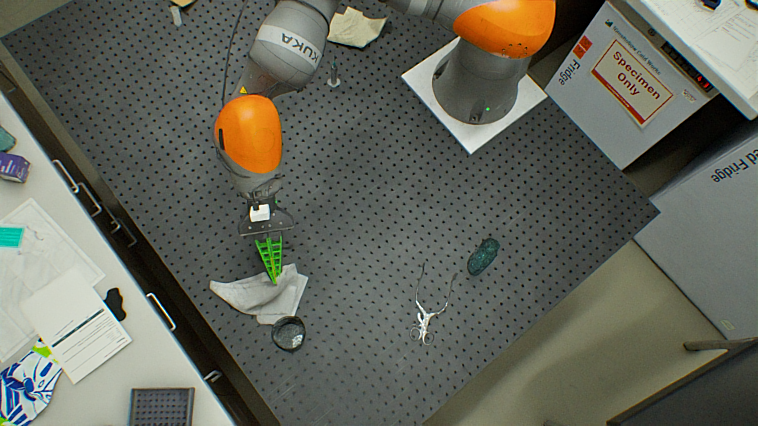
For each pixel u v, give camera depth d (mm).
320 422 1353
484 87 1493
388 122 1608
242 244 1467
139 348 1285
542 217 1560
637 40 1864
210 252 1454
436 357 1422
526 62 1606
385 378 1396
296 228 1492
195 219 1477
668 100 1906
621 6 1841
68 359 1260
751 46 1680
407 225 1520
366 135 1590
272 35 1158
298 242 1481
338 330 1422
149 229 1459
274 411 1352
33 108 2170
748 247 1908
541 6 1230
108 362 1271
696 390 1769
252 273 1447
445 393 1409
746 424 1747
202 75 1604
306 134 1576
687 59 1692
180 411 1242
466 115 1587
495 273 1500
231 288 1418
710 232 2005
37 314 1283
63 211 1365
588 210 1577
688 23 1687
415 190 1552
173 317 1763
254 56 1174
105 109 1548
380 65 1662
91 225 1360
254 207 1172
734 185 1802
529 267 1513
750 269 1959
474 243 1521
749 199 1788
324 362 1396
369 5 1721
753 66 1660
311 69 1200
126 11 1645
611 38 1945
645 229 2278
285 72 1173
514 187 1580
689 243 2123
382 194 1541
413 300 1460
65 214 1363
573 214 1570
